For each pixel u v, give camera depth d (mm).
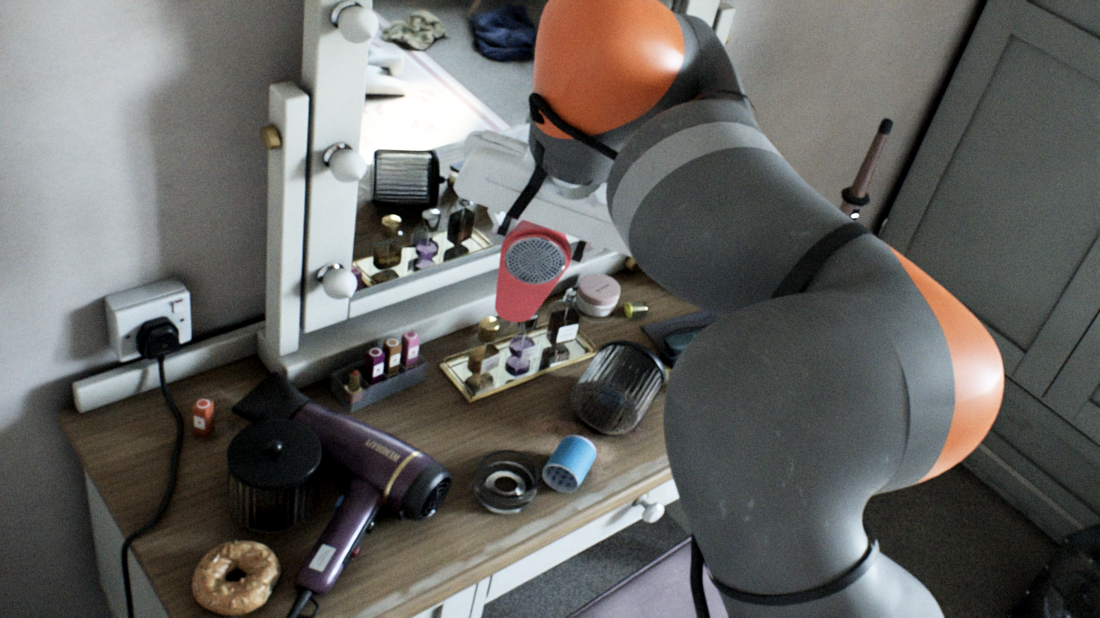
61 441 1418
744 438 633
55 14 1075
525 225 1158
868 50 2090
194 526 1264
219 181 1322
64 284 1273
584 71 911
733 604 681
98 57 1130
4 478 1396
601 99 930
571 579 2170
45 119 1135
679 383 670
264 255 1442
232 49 1223
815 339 649
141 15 1131
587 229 1118
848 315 670
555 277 1171
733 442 633
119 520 1254
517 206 1110
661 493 1539
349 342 1471
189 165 1281
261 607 1200
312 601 1204
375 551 1282
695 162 788
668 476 1466
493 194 1111
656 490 1521
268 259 1352
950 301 730
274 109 1210
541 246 1150
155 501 1281
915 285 727
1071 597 2143
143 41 1150
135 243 1301
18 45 1070
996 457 2539
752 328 662
